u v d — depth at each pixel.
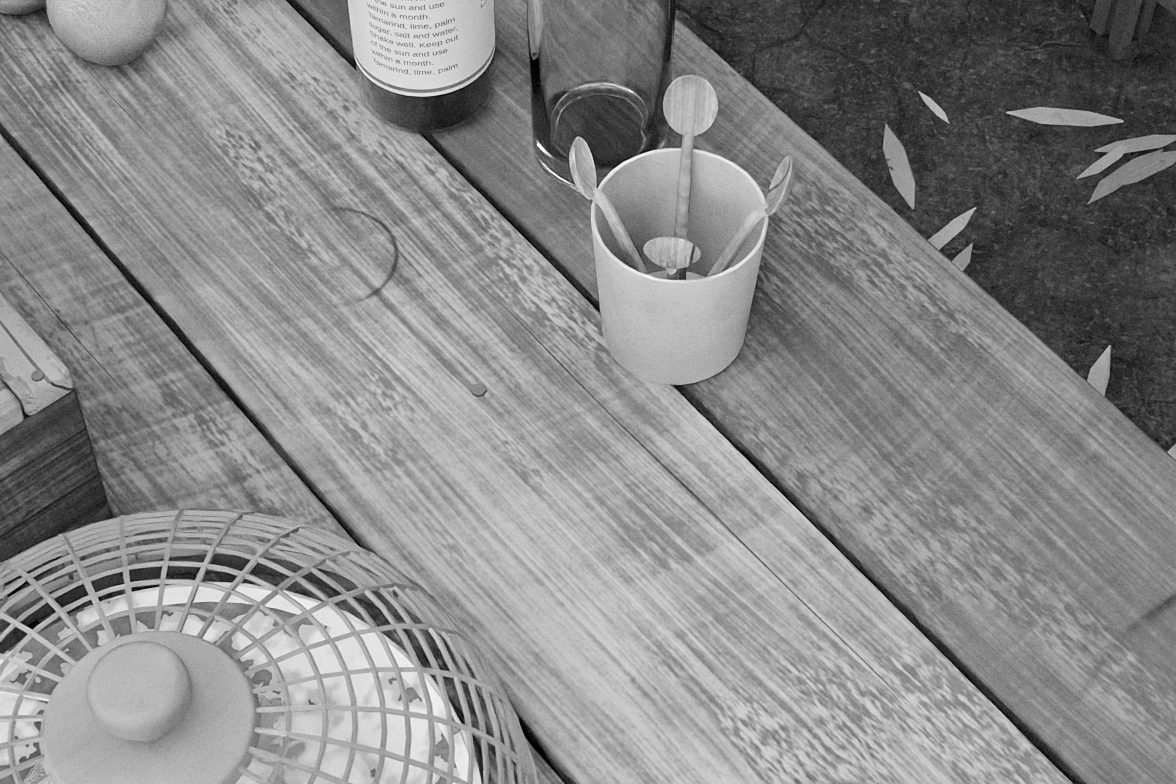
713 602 0.929
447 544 0.944
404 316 1.011
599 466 0.966
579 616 0.925
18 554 0.861
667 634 0.921
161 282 1.021
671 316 0.945
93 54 1.071
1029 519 0.953
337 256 1.030
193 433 0.975
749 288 0.957
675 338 0.959
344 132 1.072
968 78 2.265
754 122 1.077
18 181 1.054
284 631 0.906
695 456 0.969
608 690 0.906
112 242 1.034
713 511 0.954
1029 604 0.930
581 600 0.929
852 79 2.264
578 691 0.906
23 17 1.113
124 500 0.956
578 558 0.941
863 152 2.210
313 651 0.903
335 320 1.009
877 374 0.994
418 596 0.896
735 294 0.947
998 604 0.929
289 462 0.978
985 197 2.179
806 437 0.975
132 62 1.096
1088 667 0.913
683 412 0.982
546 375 0.993
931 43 2.292
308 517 0.952
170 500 0.956
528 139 1.070
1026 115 2.236
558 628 0.922
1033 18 2.312
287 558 0.833
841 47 2.288
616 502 0.956
